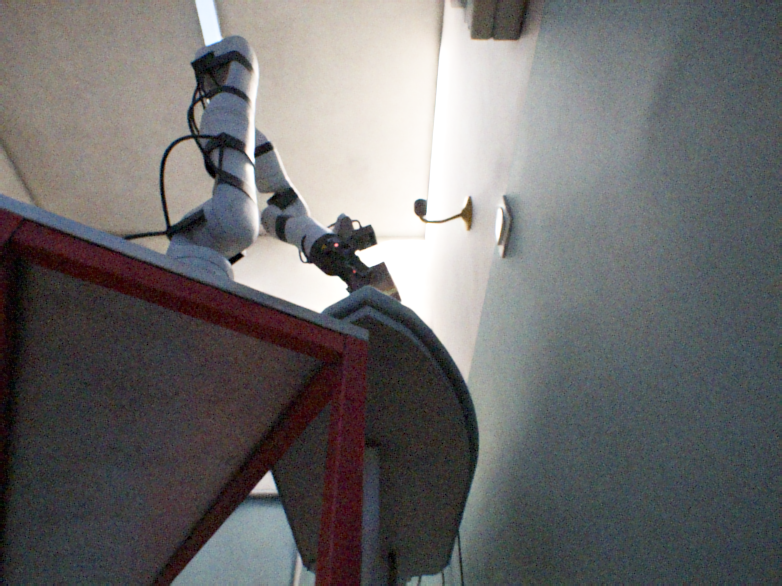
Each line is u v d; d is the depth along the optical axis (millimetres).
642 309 422
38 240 405
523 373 784
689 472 356
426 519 1053
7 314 465
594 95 522
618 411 464
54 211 2624
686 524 359
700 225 345
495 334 985
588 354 533
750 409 297
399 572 1299
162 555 983
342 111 2251
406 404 745
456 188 1558
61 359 544
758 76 292
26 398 597
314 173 2474
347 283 974
